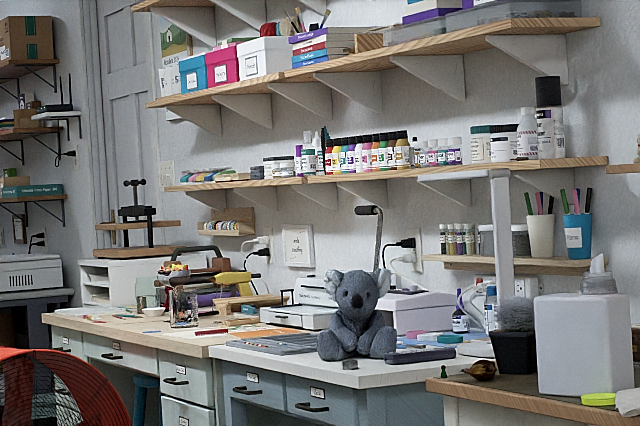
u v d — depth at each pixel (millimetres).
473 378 2894
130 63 6402
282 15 4804
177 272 4546
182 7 5279
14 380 4165
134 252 5433
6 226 8336
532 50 3364
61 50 7128
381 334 3307
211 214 5445
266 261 5029
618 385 2540
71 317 4990
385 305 3800
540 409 2587
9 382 4144
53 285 7140
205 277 5243
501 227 3212
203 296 4953
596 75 3308
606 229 3309
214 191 5321
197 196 5296
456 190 3799
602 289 2550
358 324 3373
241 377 3664
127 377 4928
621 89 3230
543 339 2615
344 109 4443
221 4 4856
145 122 6315
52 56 7172
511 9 3451
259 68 4451
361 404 3094
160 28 5782
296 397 3372
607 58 3268
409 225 4125
